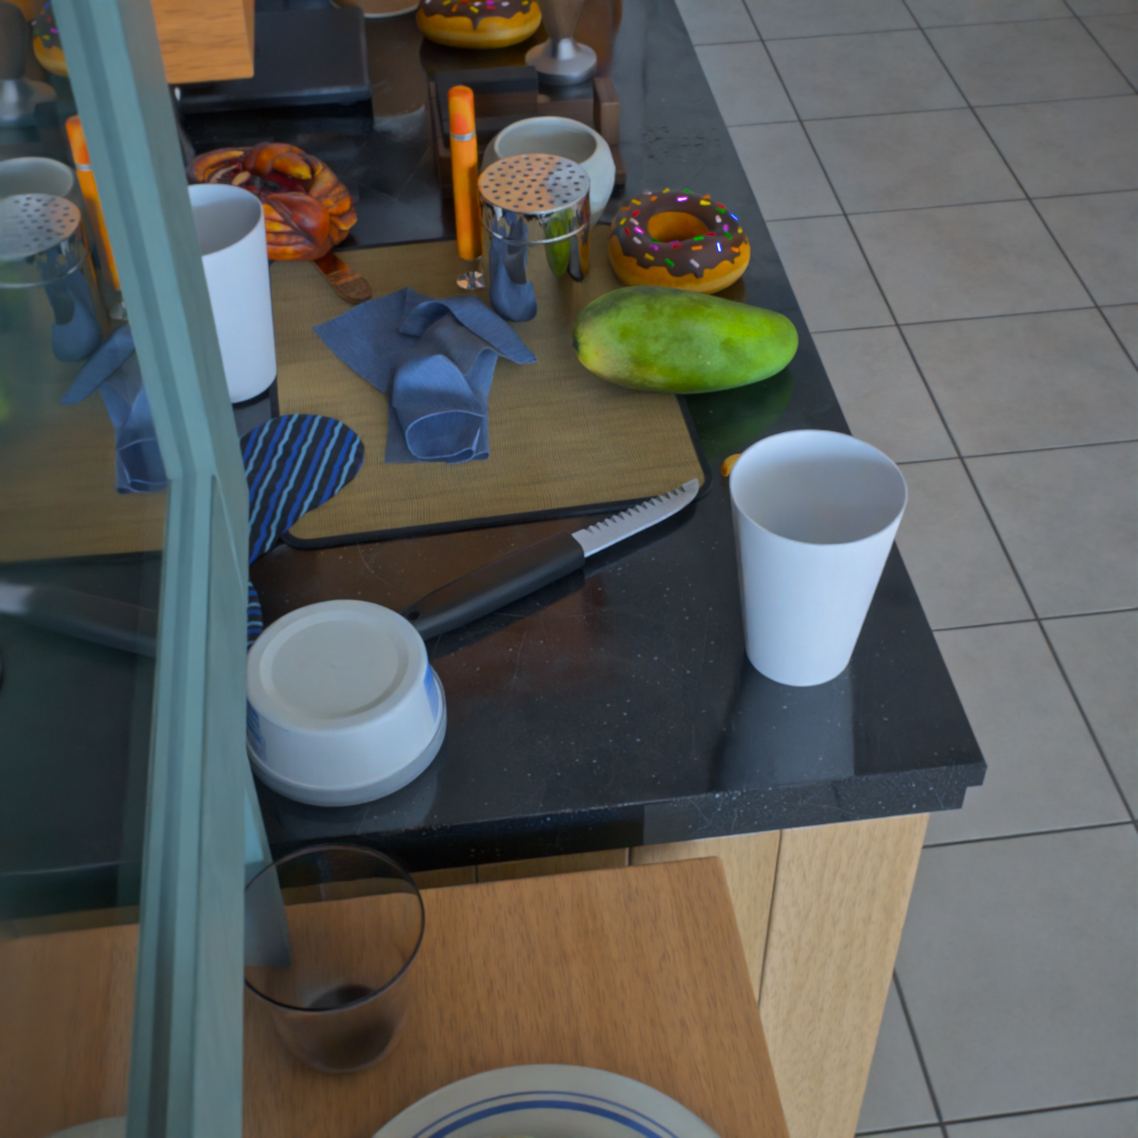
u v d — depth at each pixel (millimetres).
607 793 791
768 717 825
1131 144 2998
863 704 830
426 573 903
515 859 805
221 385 507
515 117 1170
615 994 718
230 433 518
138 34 404
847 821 820
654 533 924
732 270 1074
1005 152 2984
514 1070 673
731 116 3093
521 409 1002
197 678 415
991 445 2388
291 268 1116
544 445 977
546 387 1017
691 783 795
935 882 1840
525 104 1232
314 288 1099
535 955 732
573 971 726
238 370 993
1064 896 1824
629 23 1379
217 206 990
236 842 435
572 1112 661
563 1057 696
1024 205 2854
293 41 1321
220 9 487
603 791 792
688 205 1104
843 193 2891
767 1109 678
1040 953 1772
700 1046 699
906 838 837
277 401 1011
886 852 843
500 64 1330
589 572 902
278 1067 695
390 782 787
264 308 983
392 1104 682
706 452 974
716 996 716
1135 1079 1664
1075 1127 1628
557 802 788
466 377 1007
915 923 1802
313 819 783
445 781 798
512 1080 670
